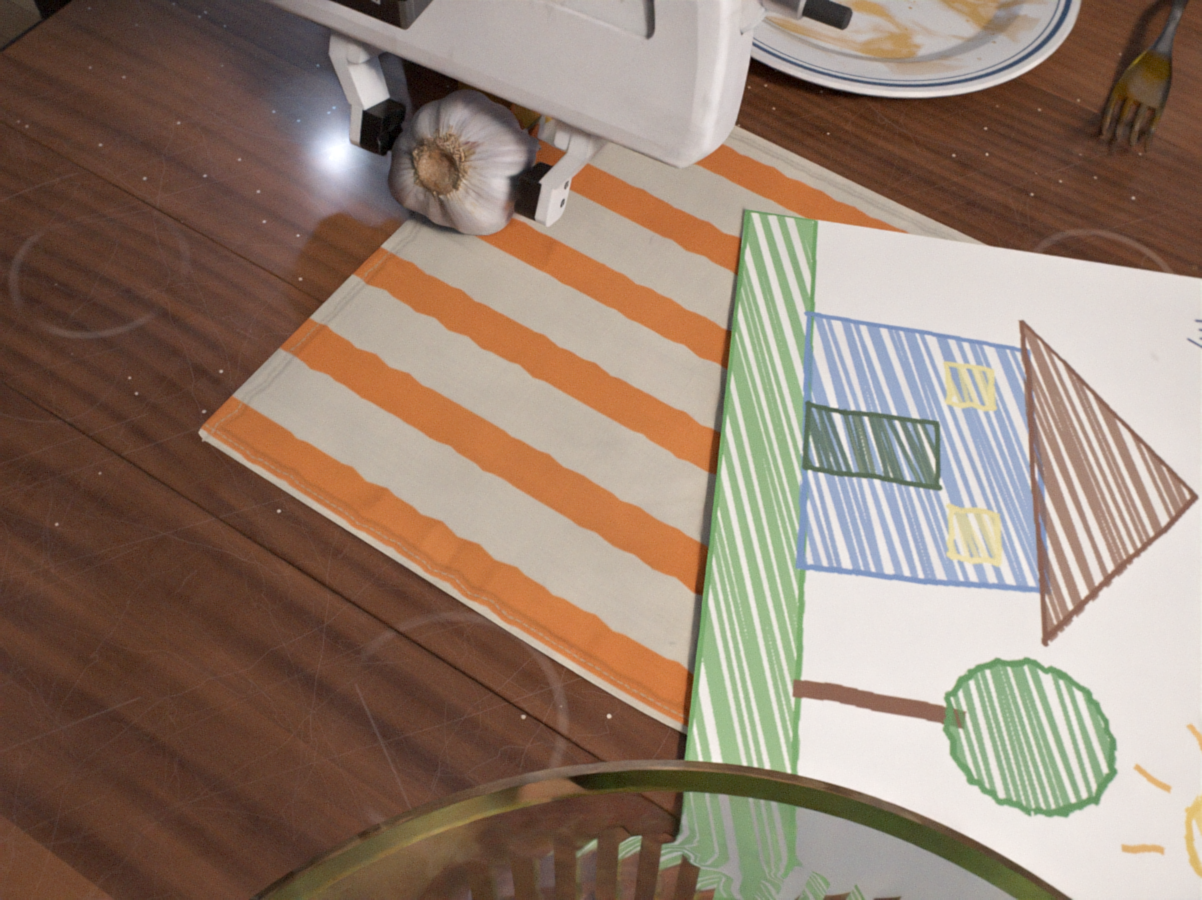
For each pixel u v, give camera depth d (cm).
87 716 38.0
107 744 37.6
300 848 36.3
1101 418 46.0
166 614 40.0
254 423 44.0
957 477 44.1
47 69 53.0
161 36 54.6
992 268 49.9
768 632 40.5
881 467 44.2
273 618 40.1
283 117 52.4
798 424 45.0
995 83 53.7
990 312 48.5
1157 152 54.6
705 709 39.0
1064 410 46.1
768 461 44.0
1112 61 57.7
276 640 39.7
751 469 43.8
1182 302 49.6
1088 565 42.5
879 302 48.4
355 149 51.6
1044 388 46.6
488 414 44.8
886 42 56.3
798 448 44.4
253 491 42.6
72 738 37.6
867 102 55.1
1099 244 51.4
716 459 44.4
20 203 48.9
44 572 40.5
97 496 42.1
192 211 49.2
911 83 53.4
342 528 42.0
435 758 38.0
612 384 45.9
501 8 41.0
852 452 44.4
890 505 43.3
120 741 37.7
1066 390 46.6
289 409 44.4
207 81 53.2
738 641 40.3
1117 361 47.6
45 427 43.4
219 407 44.3
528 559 41.7
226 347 45.8
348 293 47.4
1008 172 53.3
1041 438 45.3
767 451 44.3
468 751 38.2
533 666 39.8
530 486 43.3
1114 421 45.9
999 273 49.8
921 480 43.9
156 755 37.5
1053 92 56.3
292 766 37.6
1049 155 54.0
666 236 50.0
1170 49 56.6
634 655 40.1
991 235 51.2
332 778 37.5
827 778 38.1
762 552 42.0
